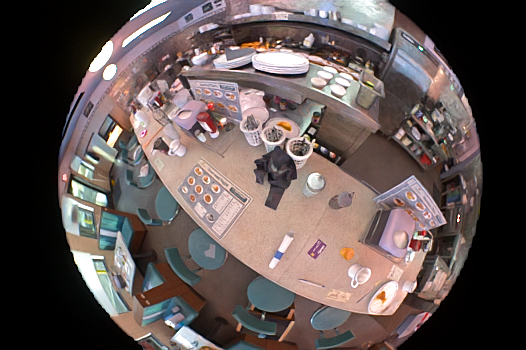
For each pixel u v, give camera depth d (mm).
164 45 1730
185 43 2356
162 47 1736
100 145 1585
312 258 499
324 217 555
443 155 762
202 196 632
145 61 1542
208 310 1164
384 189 1569
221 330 994
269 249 531
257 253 528
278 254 499
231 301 1245
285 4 673
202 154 718
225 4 848
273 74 461
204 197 630
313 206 576
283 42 1673
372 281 401
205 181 658
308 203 583
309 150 531
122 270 695
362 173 1690
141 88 2231
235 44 1797
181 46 2342
